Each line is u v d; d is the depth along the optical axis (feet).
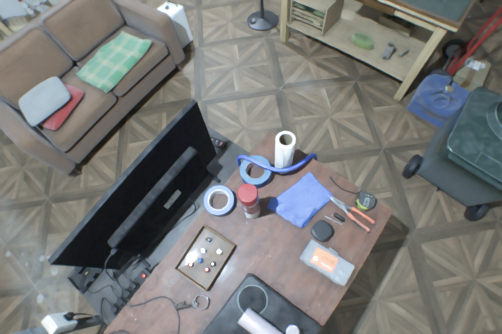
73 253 2.618
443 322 4.677
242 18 8.350
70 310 5.253
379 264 5.208
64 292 5.408
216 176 4.428
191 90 7.274
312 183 3.416
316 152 6.272
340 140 6.350
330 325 4.850
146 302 2.994
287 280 3.008
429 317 4.733
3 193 6.505
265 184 3.431
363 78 7.041
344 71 7.173
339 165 6.105
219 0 8.861
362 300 4.973
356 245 3.095
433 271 5.049
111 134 6.929
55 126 5.236
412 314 4.784
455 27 4.294
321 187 3.394
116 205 2.832
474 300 4.772
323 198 3.325
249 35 7.987
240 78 7.307
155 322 2.915
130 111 7.182
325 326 4.850
